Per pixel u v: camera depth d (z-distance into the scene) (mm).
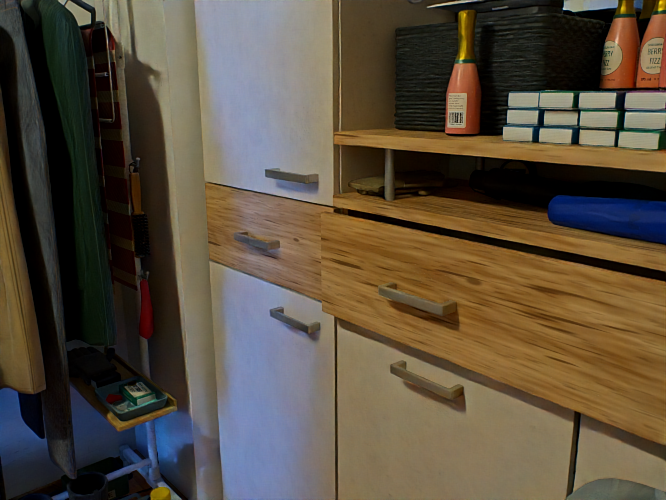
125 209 1517
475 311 929
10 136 1335
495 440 992
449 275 956
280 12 1221
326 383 1311
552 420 906
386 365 1159
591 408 811
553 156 825
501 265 880
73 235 1329
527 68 980
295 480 1470
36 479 1858
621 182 1061
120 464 2021
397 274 1041
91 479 1580
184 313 1620
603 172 1162
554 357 840
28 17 1302
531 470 949
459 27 990
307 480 1430
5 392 1753
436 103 1124
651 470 805
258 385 1526
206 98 1486
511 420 962
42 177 1231
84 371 1690
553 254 1161
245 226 1449
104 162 1563
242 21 1322
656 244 789
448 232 1342
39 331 1409
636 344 752
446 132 1028
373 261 1080
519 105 885
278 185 1323
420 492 1147
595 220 837
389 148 1048
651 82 983
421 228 1315
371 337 1178
